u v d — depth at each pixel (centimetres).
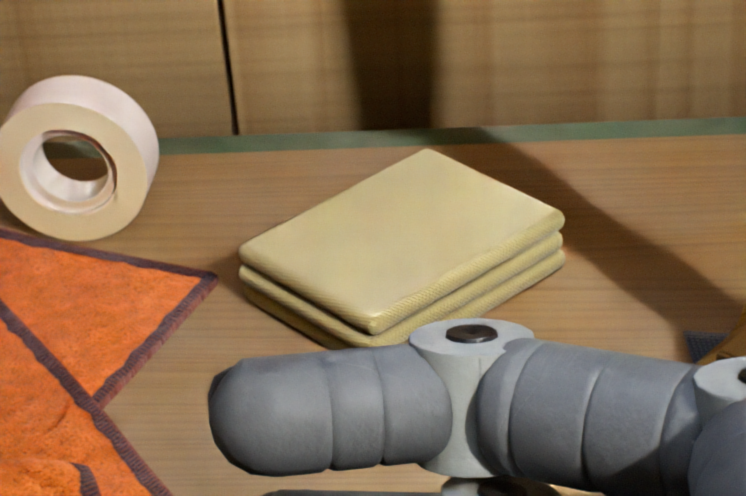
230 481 56.7
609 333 61.4
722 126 71.9
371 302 59.8
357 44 74.8
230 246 67.2
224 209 69.3
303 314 61.5
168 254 67.1
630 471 21.5
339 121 76.6
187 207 69.6
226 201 69.7
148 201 70.1
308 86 75.9
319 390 22.4
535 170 70.0
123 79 76.1
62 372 60.9
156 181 71.2
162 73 75.9
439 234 62.8
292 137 73.5
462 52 74.7
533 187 69.0
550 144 71.5
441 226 63.2
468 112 76.1
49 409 59.4
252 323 63.3
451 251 61.9
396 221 63.6
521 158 70.8
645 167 69.6
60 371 61.0
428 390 22.6
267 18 74.4
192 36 75.0
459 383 22.6
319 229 63.5
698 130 71.8
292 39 74.8
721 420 20.4
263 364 22.6
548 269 63.9
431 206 64.2
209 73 75.8
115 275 65.7
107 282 65.4
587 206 67.7
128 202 67.1
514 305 63.1
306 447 22.4
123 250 67.5
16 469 55.5
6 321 63.5
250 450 22.3
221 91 76.2
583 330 61.7
